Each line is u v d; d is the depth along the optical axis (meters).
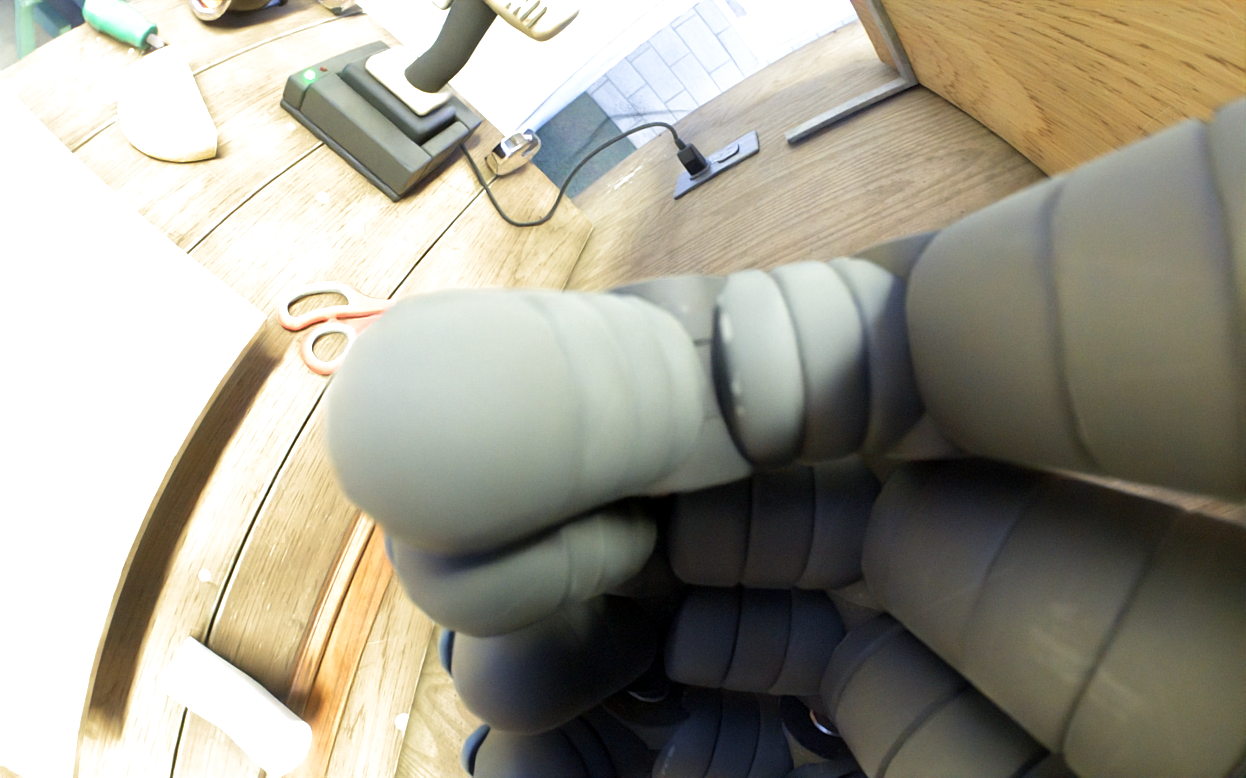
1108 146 0.079
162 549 0.149
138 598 0.128
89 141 0.106
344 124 0.271
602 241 0.541
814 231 0.252
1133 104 0.055
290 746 0.150
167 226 0.173
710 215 0.368
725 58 2.250
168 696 0.121
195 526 0.171
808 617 0.058
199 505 0.177
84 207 0.092
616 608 0.057
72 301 0.092
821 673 0.056
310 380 0.258
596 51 0.640
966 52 0.147
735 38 2.118
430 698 0.246
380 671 0.240
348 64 0.255
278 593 0.204
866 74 0.340
